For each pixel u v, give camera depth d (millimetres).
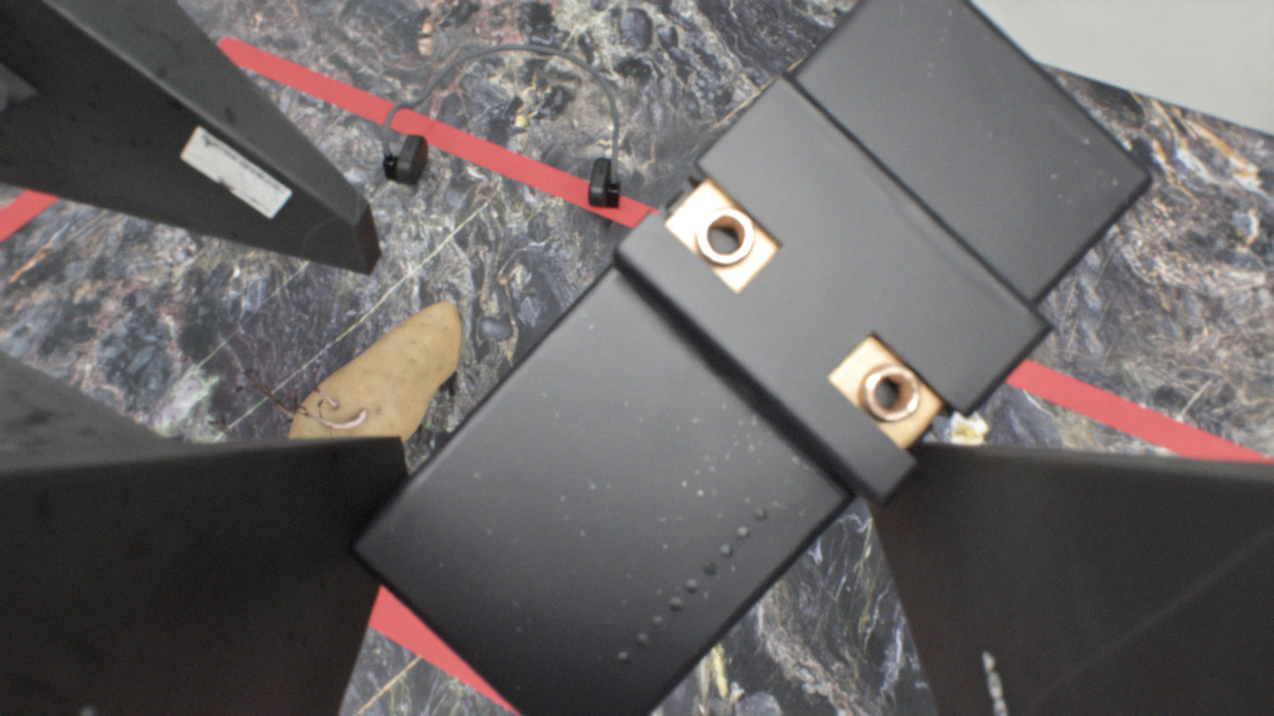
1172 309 527
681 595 94
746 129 84
